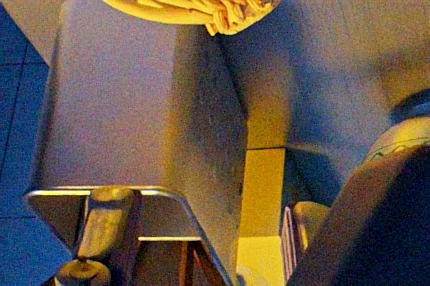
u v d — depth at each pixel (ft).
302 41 1.877
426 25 1.826
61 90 1.657
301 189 2.361
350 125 2.160
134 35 1.697
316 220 0.874
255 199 2.207
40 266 4.557
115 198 0.844
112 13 1.717
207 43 1.763
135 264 2.049
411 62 1.936
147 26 1.704
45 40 1.884
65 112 1.639
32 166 1.616
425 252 0.380
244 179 2.232
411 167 0.384
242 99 2.068
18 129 4.870
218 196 1.850
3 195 4.727
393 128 2.003
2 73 5.015
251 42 1.882
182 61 1.679
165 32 1.698
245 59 1.934
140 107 1.640
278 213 2.184
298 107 2.094
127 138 1.617
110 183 1.584
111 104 1.643
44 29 1.852
